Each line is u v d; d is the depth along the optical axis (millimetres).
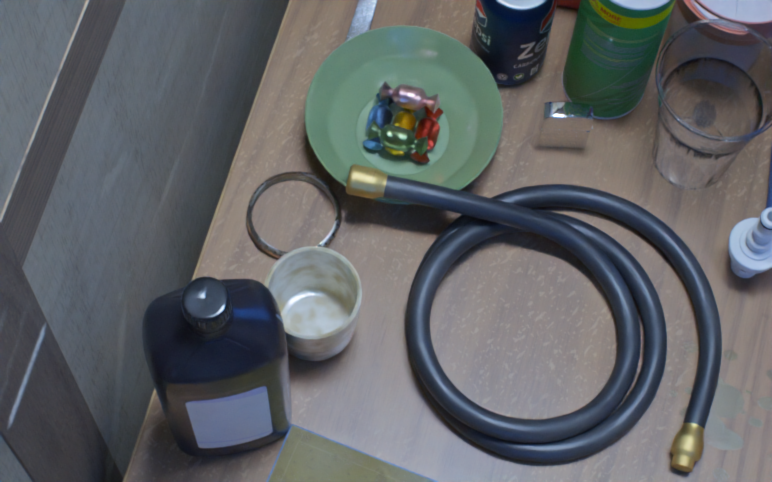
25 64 865
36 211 952
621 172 1360
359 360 1297
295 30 1398
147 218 1236
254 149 1358
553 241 1336
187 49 1216
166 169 1254
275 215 1338
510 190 1337
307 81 1382
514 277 1325
